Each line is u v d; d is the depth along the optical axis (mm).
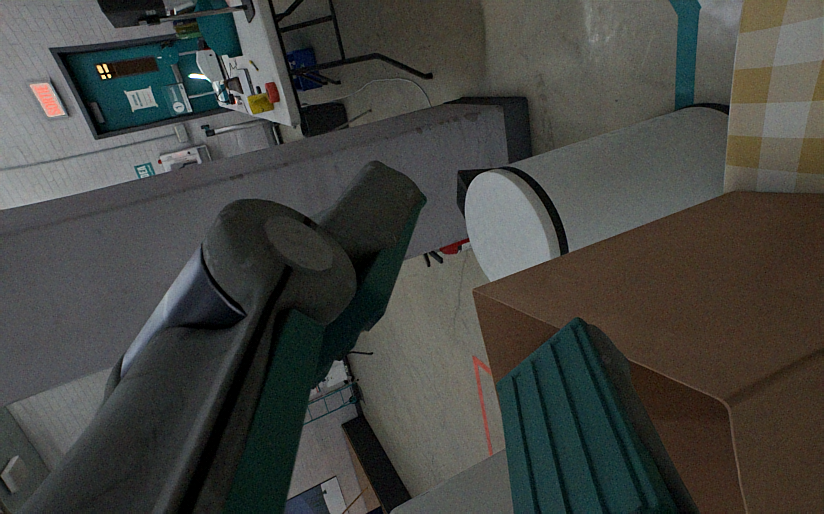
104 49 5788
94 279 1335
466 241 2115
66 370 1372
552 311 257
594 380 82
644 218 975
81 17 5499
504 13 1704
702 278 254
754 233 296
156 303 1419
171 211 1366
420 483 5926
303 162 1478
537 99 1693
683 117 1109
